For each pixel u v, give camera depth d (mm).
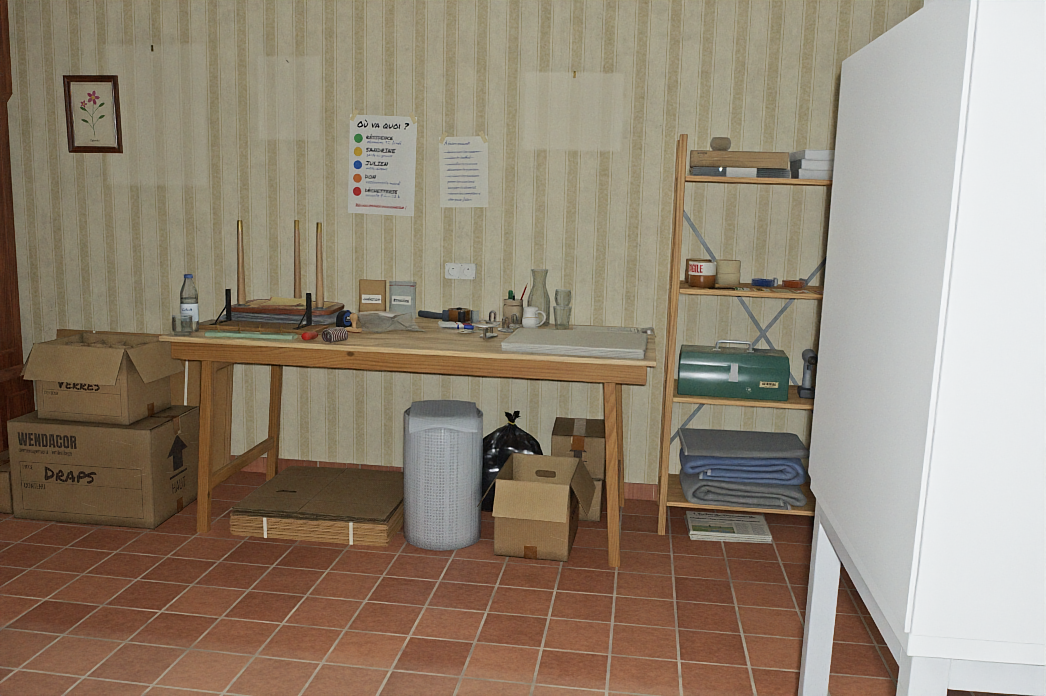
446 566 3198
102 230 4099
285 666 2492
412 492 3335
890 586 1065
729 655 2623
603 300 3844
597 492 3653
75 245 4130
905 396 1046
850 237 1357
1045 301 919
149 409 3560
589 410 3932
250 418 4155
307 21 3815
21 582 2954
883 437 1128
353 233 3942
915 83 1062
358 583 3037
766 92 3615
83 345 3588
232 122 3932
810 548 3453
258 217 3989
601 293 3840
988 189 908
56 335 4139
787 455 3416
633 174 3740
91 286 4153
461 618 2809
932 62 1001
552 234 3826
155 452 3426
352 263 3966
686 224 3744
